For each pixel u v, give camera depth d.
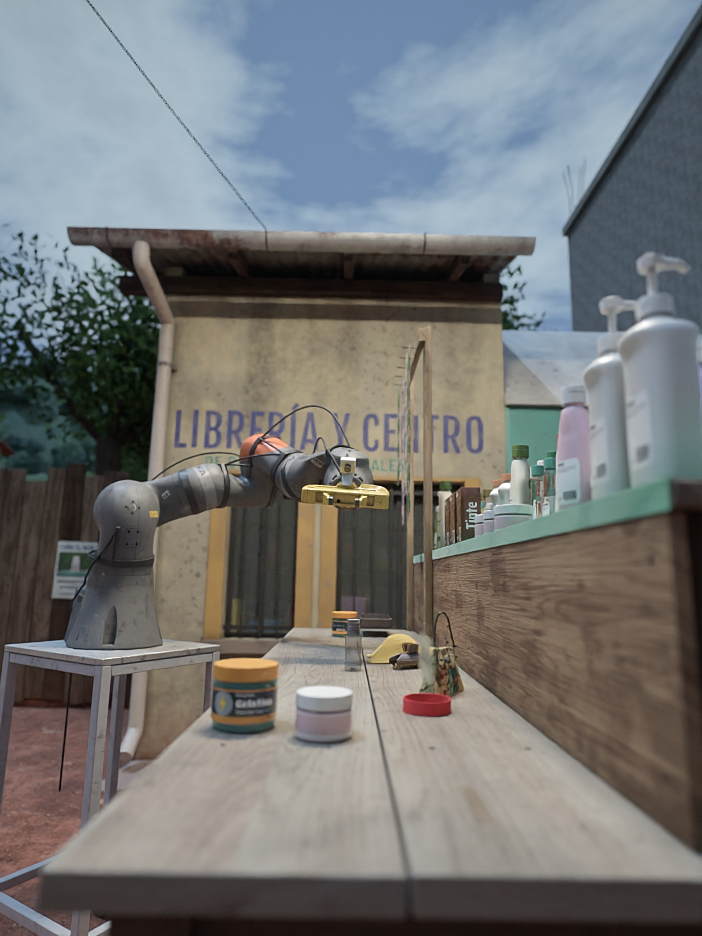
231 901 0.364
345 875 0.368
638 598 0.485
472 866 0.380
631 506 0.497
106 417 8.155
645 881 0.369
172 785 0.516
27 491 4.513
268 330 3.499
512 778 0.550
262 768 0.567
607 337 0.645
